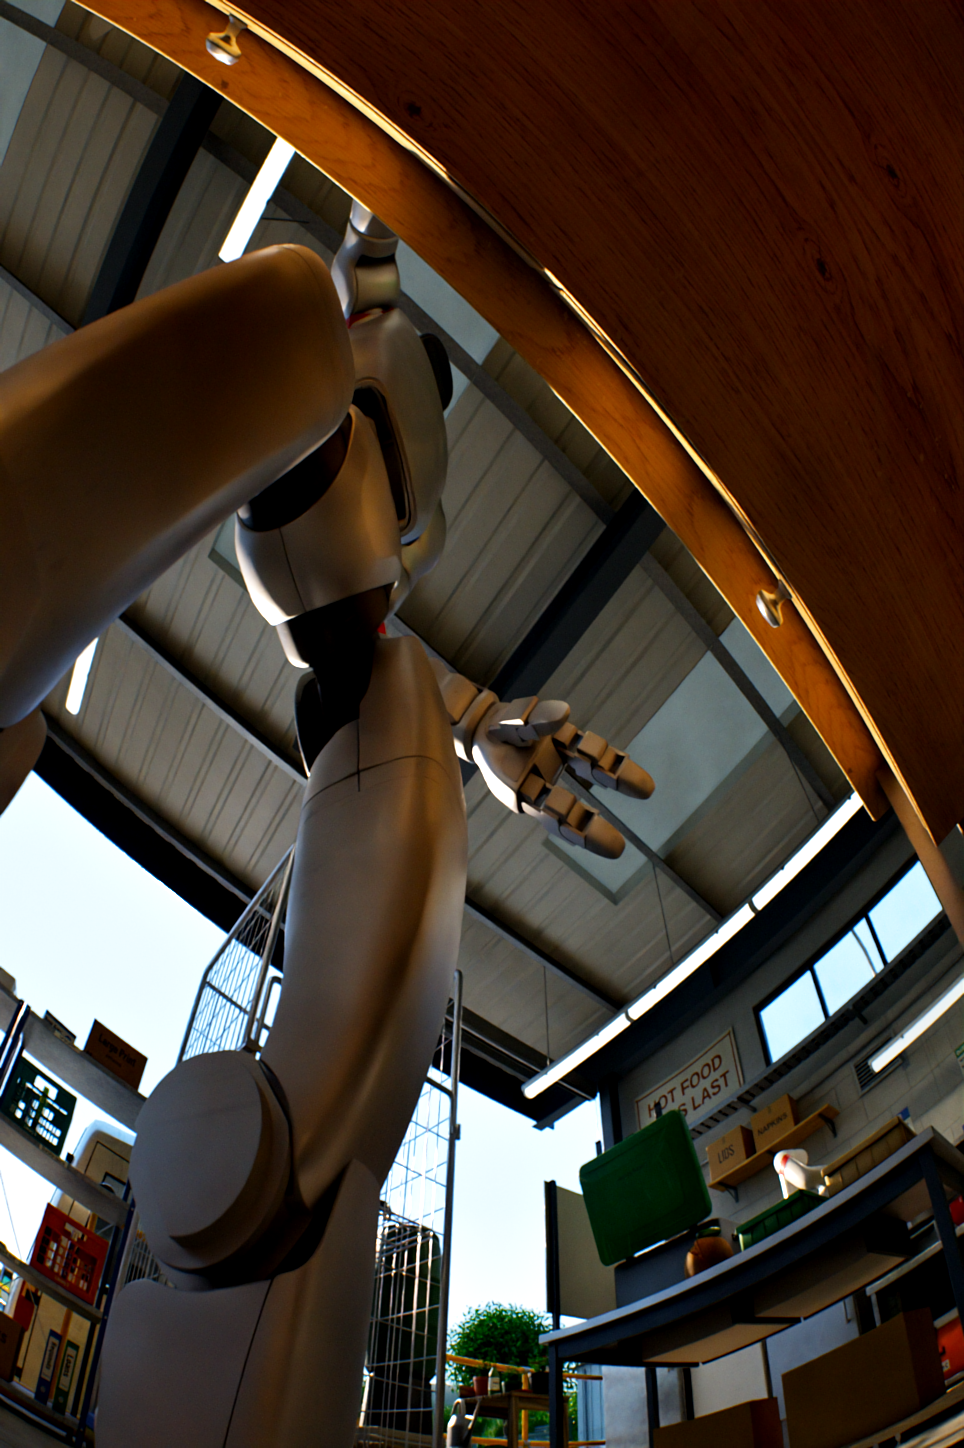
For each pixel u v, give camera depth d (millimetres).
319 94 424
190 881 5400
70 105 2628
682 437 438
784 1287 1614
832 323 357
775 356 374
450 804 360
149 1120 222
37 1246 1764
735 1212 4168
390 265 690
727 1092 4939
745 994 5333
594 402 550
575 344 527
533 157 329
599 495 3748
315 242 3225
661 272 358
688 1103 5259
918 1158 1304
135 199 2649
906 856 4370
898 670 479
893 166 294
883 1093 3574
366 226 626
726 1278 1653
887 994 3999
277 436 204
